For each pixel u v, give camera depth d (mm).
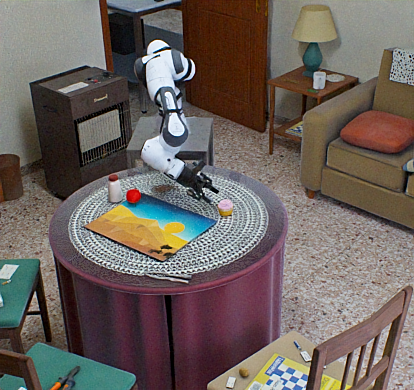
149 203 2723
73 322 2616
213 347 2431
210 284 2266
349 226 3922
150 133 3337
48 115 3941
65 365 2332
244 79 5010
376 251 3695
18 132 4439
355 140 3800
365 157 3770
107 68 4798
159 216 2633
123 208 2694
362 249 3714
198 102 5519
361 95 4117
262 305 2515
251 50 4846
